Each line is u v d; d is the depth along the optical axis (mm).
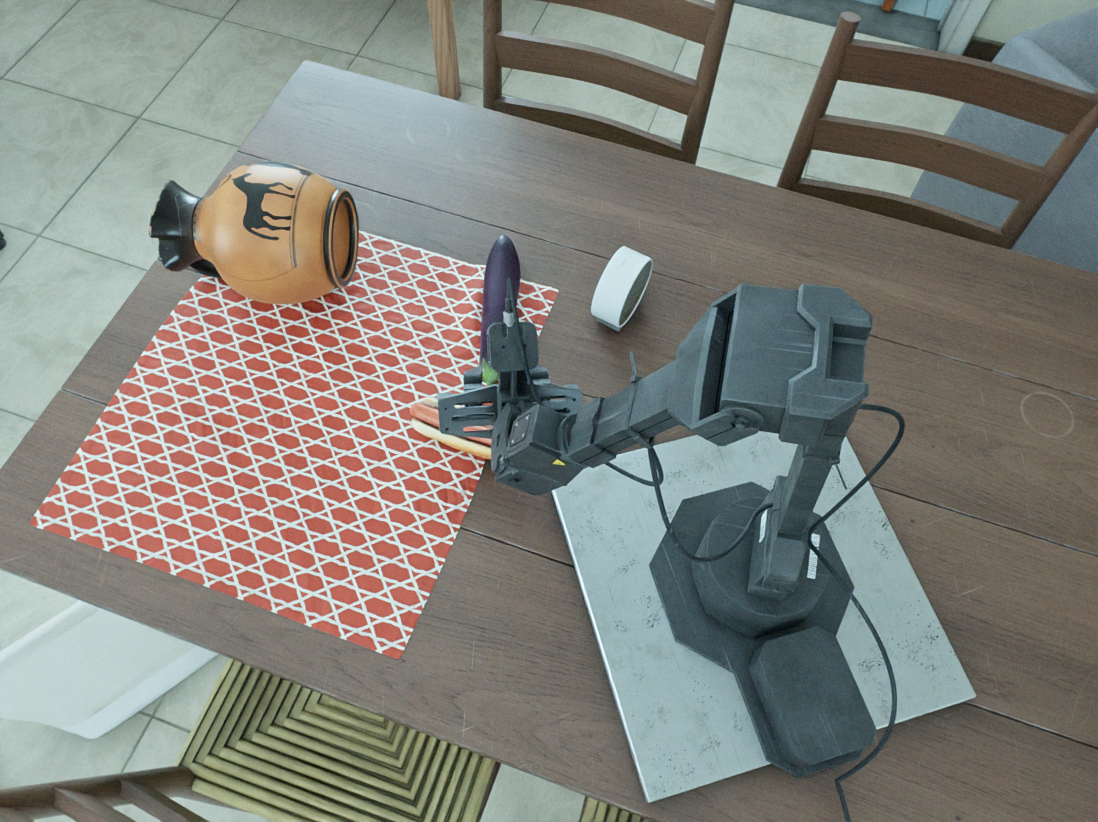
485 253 1092
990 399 1004
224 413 966
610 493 912
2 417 1787
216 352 1006
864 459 960
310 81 1241
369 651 841
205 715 1089
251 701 1100
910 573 877
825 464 570
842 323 494
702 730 795
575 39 2432
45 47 2356
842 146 1266
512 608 865
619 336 1034
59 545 886
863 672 826
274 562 882
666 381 569
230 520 903
